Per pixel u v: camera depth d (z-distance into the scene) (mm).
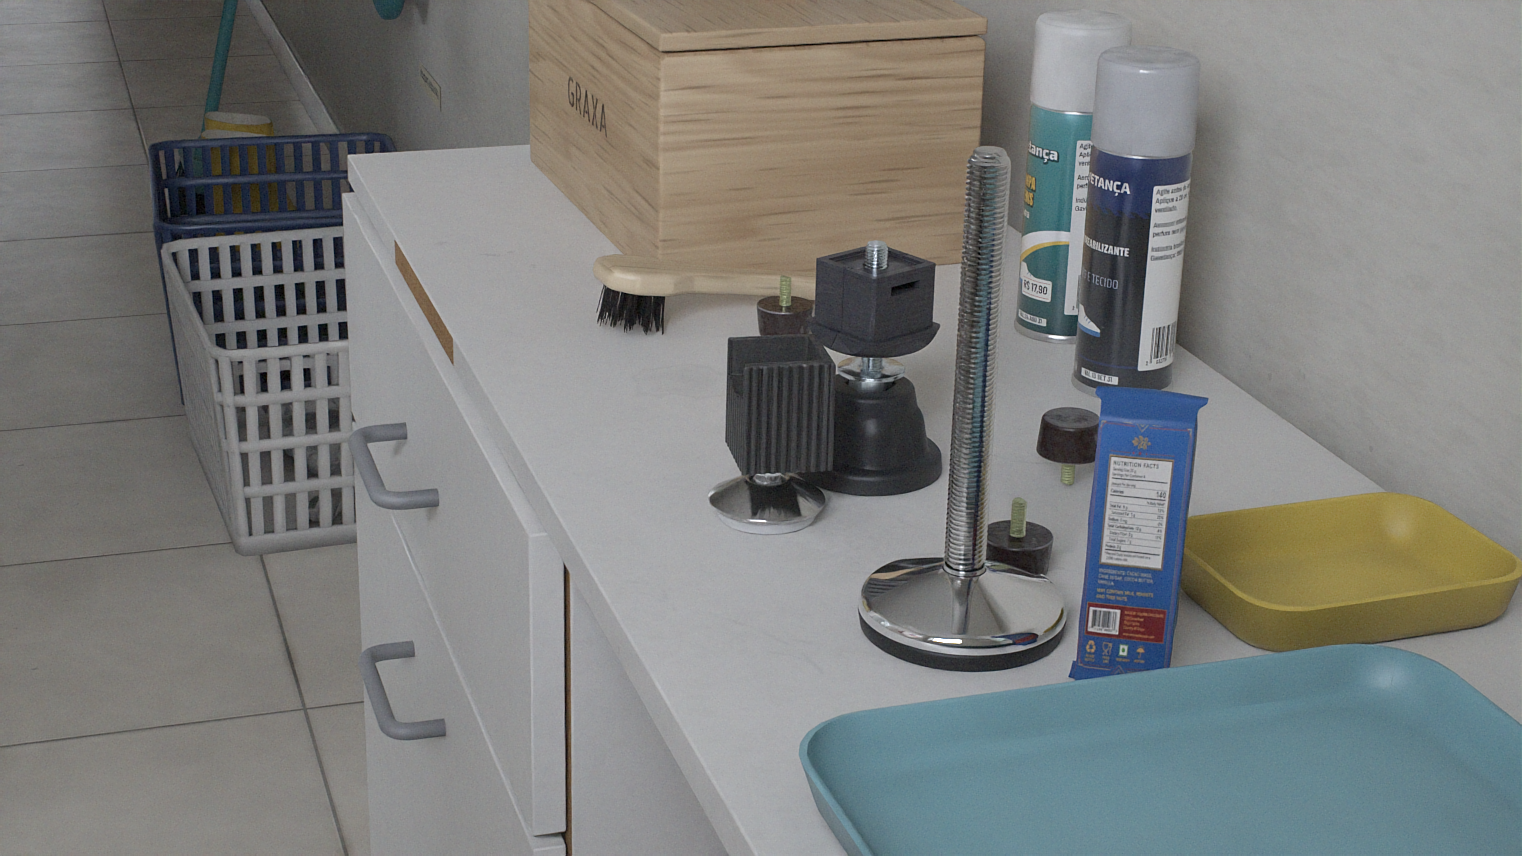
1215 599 904
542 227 1388
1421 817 775
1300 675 844
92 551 2843
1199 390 1156
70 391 3344
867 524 995
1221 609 901
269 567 2813
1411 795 788
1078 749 812
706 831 1109
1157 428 813
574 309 1249
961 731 805
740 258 1292
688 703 843
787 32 1254
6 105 4872
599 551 963
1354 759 810
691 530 984
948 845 752
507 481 1085
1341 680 849
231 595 2739
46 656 2586
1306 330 1135
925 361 1186
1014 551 934
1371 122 1064
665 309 1252
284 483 2819
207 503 2987
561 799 1083
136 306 3697
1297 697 843
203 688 2525
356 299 1505
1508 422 985
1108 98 1095
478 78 3088
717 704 843
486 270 1308
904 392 1029
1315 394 1133
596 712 1067
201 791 2326
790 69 1262
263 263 3170
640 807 1093
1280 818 772
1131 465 819
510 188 1464
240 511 2816
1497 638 907
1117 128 1095
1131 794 784
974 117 1310
